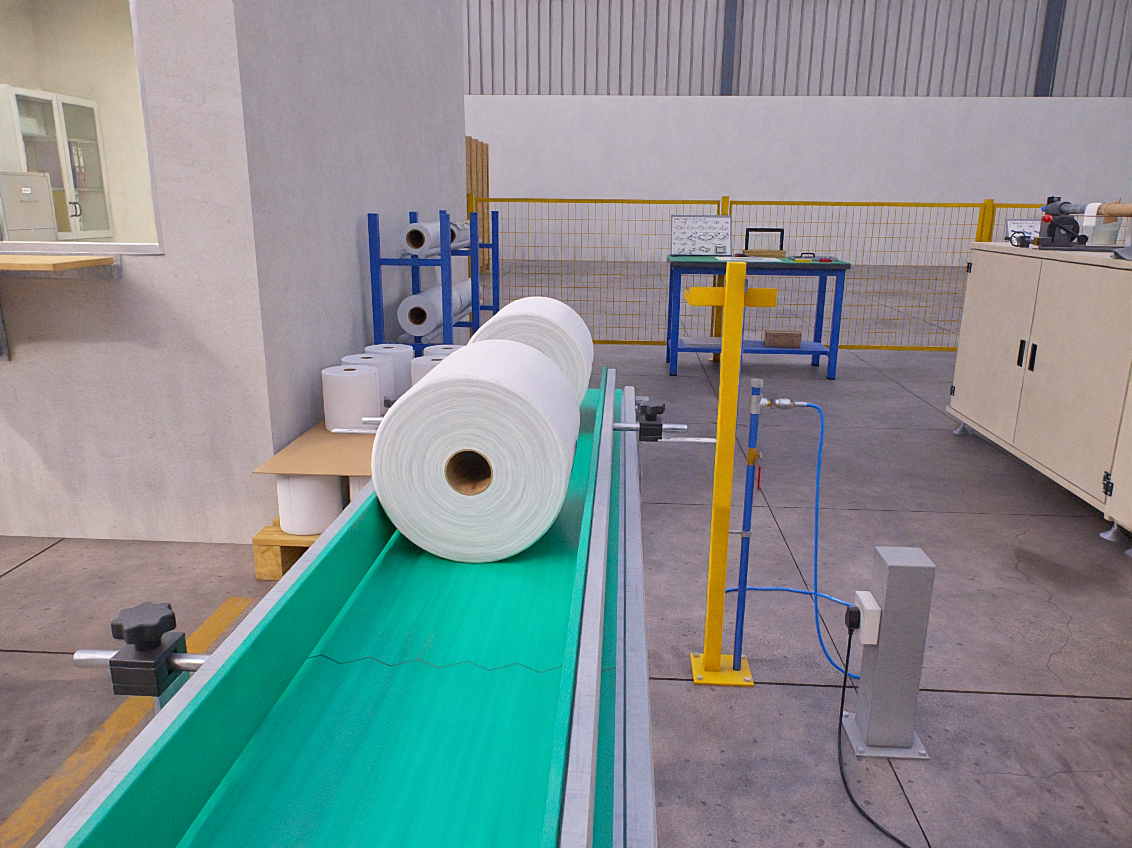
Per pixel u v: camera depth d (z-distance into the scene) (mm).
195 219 2636
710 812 1661
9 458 2896
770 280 13207
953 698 2054
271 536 2628
